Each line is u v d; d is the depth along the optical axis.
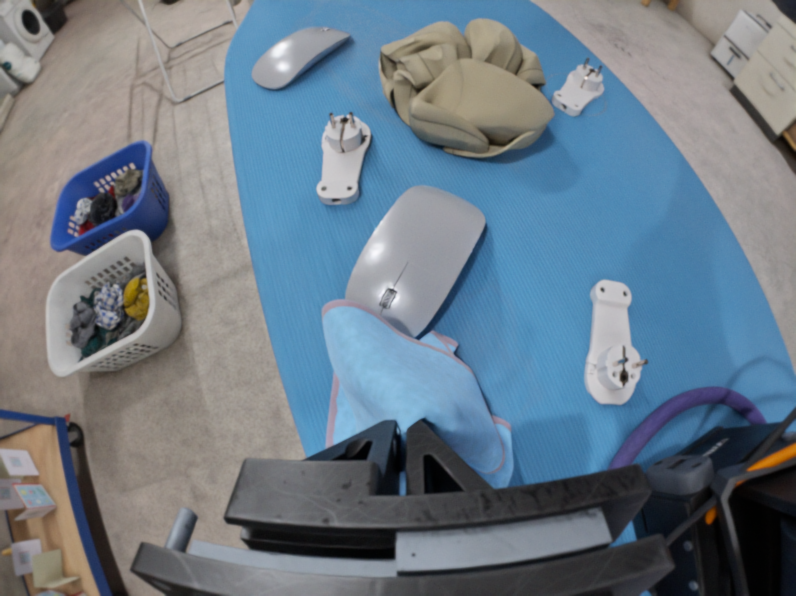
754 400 0.204
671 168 0.275
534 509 0.059
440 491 0.109
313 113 0.293
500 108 0.226
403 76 0.267
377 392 0.130
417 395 0.126
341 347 0.153
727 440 0.168
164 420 1.068
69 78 1.859
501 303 0.235
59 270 1.268
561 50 0.329
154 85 1.651
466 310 0.234
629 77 1.603
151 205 1.151
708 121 1.523
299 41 0.301
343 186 0.255
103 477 0.990
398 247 0.223
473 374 0.214
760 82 1.360
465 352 0.225
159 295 1.017
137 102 1.610
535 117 0.229
